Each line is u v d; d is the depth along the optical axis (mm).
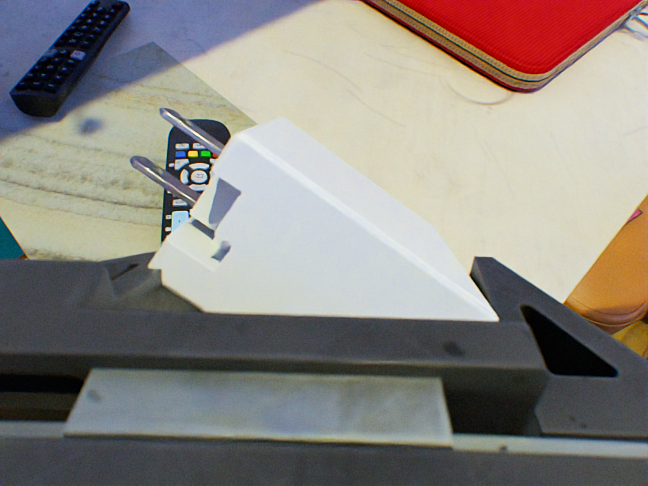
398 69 519
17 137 406
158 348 57
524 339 59
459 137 468
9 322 60
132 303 79
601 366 90
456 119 483
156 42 501
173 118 105
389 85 502
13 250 277
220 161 87
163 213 352
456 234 401
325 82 494
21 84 405
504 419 62
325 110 470
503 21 533
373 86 498
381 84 502
